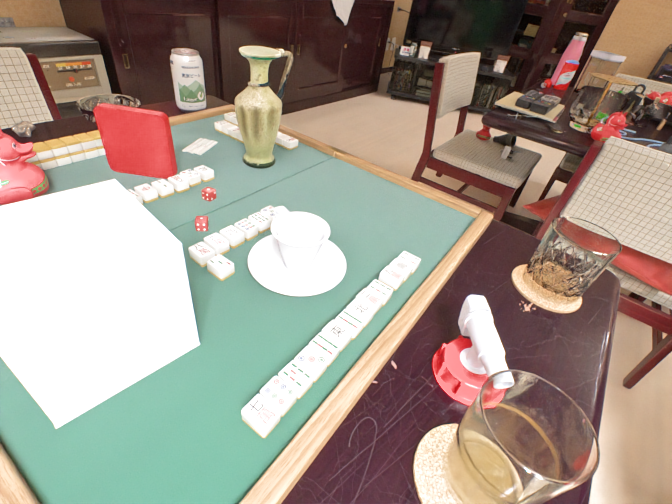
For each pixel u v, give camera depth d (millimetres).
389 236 520
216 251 430
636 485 878
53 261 232
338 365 341
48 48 1385
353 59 3005
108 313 246
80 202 284
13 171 443
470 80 1722
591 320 454
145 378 306
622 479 884
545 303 462
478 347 323
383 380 348
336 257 449
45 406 249
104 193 298
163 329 292
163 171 553
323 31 2540
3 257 229
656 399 1085
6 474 233
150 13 1648
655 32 3202
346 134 2465
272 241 458
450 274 466
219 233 473
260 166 624
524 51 3497
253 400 287
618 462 917
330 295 412
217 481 254
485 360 314
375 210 571
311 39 2486
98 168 559
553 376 378
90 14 1540
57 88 1476
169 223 475
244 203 537
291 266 416
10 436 259
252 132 580
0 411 271
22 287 213
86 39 1493
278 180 605
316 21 2444
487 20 2989
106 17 1494
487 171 1528
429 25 3010
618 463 915
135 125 509
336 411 295
